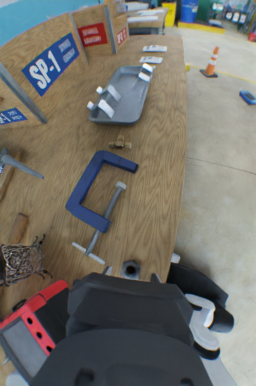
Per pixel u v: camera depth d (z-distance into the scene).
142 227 0.216
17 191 0.278
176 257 0.761
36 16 0.334
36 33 0.185
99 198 0.242
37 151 0.306
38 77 0.252
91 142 0.285
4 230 0.251
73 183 0.259
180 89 0.309
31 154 0.307
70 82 0.375
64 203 0.249
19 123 0.339
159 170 0.243
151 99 0.306
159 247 0.203
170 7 2.107
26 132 0.344
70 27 0.265
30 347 0.100
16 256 0.153
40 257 0.200
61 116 0.336
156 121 0.280
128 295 0.091
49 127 0.329
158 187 0.233
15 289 0.205
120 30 0.394
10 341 0.103
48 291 0.155
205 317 0.508
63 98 0.368
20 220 0.229
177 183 0.230
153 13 0.650
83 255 0.214
